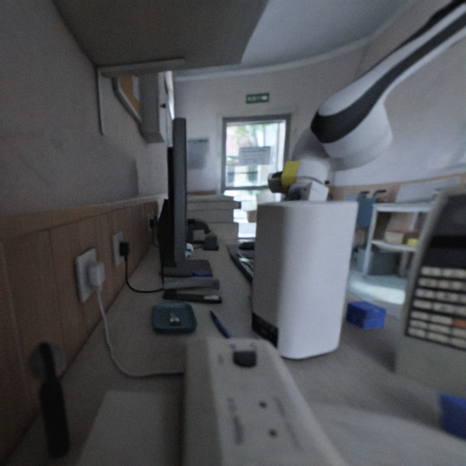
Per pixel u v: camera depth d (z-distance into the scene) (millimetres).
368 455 258
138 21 467
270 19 3083
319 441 213
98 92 624
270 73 4099
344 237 389
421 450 273
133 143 1054
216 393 263
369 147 599
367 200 3220
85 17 457
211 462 199
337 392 367
